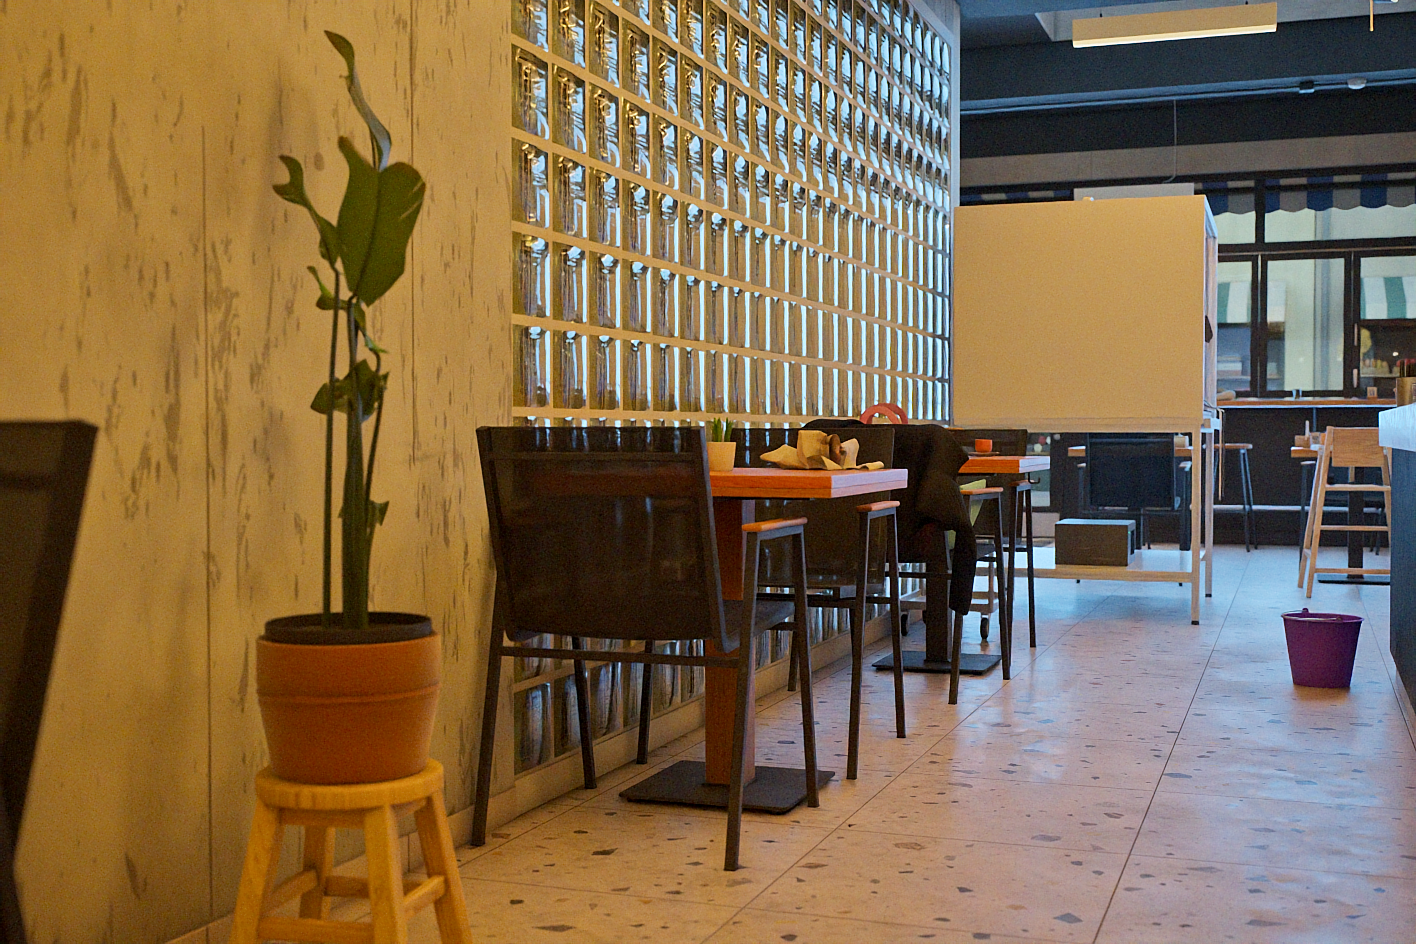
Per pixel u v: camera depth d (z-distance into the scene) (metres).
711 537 3.067
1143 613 7.422
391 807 2.313
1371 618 7.215
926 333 7.289
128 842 2.339
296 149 2.713
